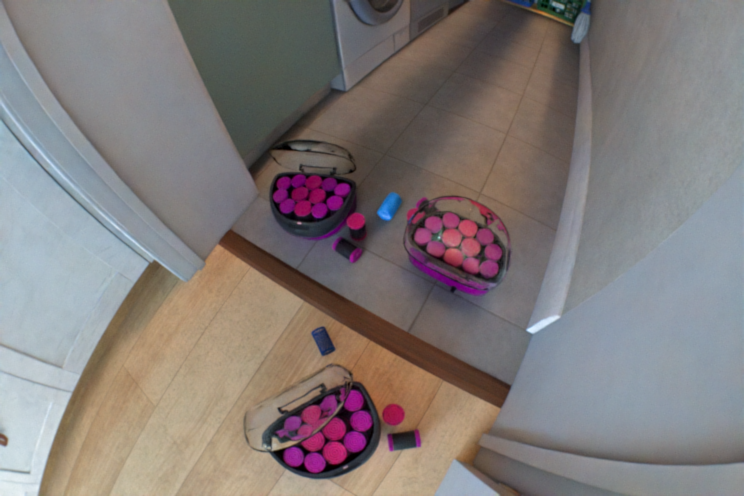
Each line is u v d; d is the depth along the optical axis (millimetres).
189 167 641
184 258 751
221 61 611
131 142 471
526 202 839
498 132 988
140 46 374
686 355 154
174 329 736
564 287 567
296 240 835
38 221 383
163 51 424
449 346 673
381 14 960
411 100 1097
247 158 960
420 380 643
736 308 106
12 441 309
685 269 198
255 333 721
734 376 84
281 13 668
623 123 499
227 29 566
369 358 676
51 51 218
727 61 107
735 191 127
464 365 646
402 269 772
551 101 1083
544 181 873
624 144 473
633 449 161
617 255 385
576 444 257
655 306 236
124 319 758
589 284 459
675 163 257
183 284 799
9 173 276
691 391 127
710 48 136
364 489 536
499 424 542
